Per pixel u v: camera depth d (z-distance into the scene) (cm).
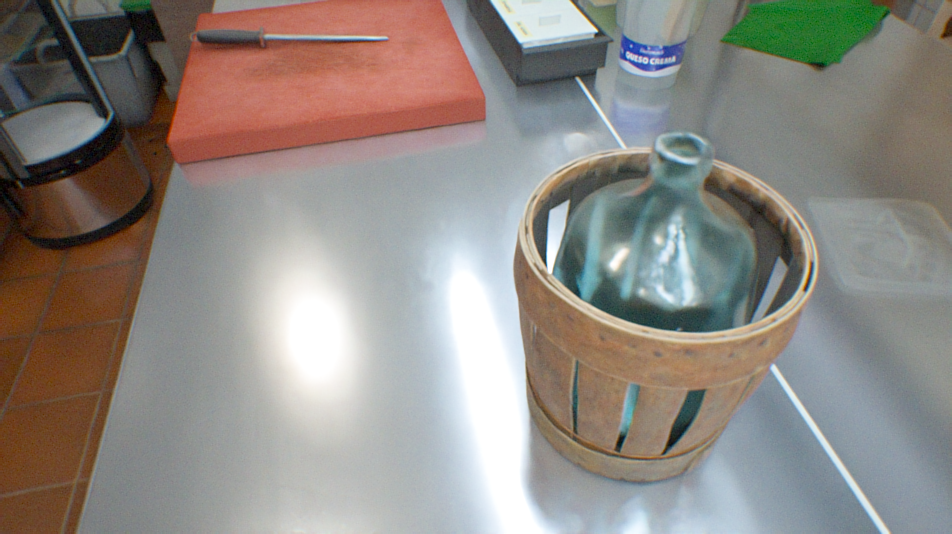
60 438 154.4
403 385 64.7
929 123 96.0
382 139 98.6
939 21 265.9
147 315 73.2
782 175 88.0
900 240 77.4
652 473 54.5
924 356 65.0
